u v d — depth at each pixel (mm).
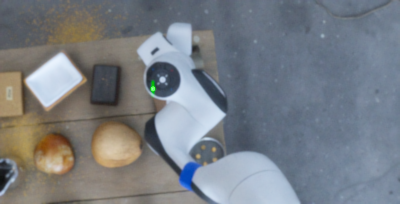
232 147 2354
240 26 2414
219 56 2395
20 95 1496
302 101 2389
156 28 2397
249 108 2376
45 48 1539
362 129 2387
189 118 1193
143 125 1528
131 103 1533
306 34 2423
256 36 2412
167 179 1514
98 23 2388
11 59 1532
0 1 2381
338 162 2366
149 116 1532
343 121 2387
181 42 1344
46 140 1464
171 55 1199
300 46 2416
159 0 2411
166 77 1153
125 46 1550
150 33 2393
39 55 1536
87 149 1514
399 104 2407
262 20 2421
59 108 1522
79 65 1538
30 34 2369
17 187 1494
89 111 1525
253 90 2385
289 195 985
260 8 2427
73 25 2383
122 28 2390
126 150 1423
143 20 2398
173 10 2409
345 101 2397
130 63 1545
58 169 1458
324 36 2426
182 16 2408
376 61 2424
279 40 2415
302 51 2414
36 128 1513
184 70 1173
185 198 1511
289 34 2420
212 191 1068
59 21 2382
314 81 2401
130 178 1510
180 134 1201
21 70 1530
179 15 2408
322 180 2355
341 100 2397
